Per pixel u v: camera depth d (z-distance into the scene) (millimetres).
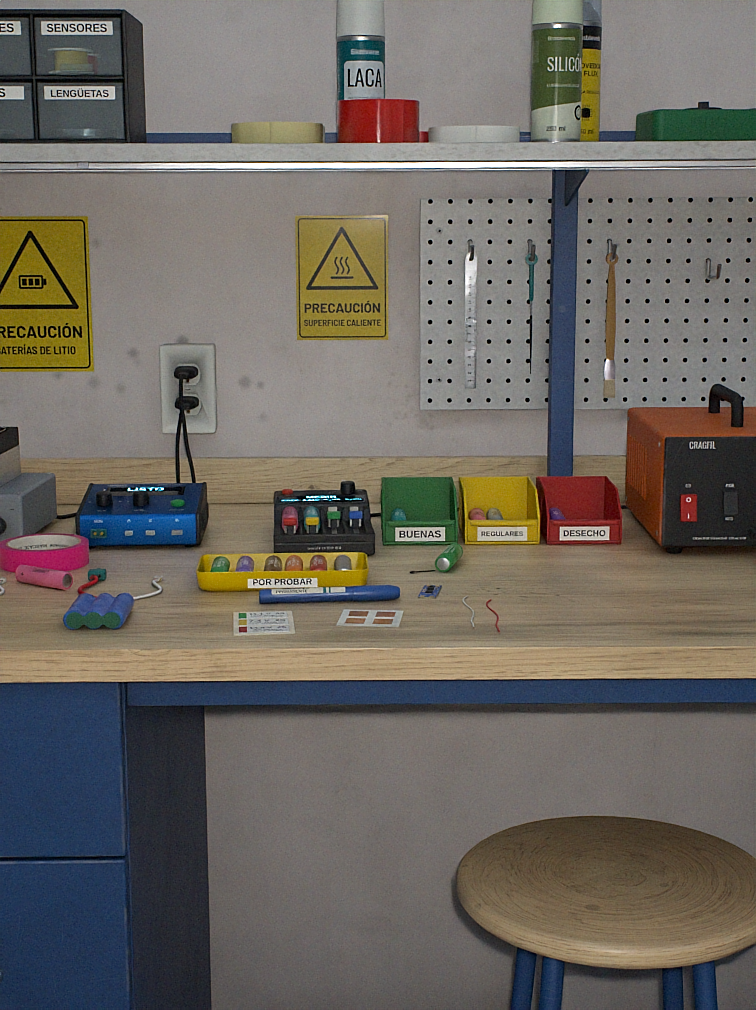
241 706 2147
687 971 2223
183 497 1840
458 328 2031
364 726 2153
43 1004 1478
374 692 1449
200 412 2034
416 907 2203
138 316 2047
